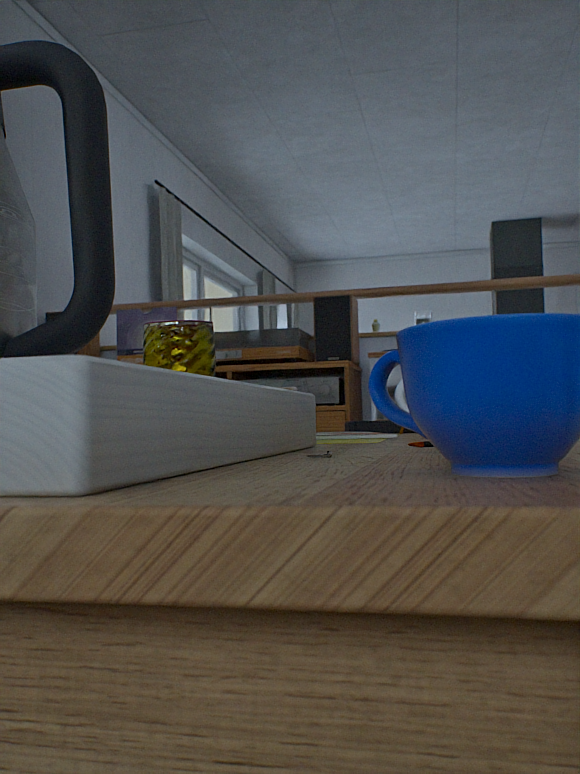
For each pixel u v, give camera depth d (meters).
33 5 3.461
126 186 4.418
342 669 0.243
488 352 0.272
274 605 0.209
